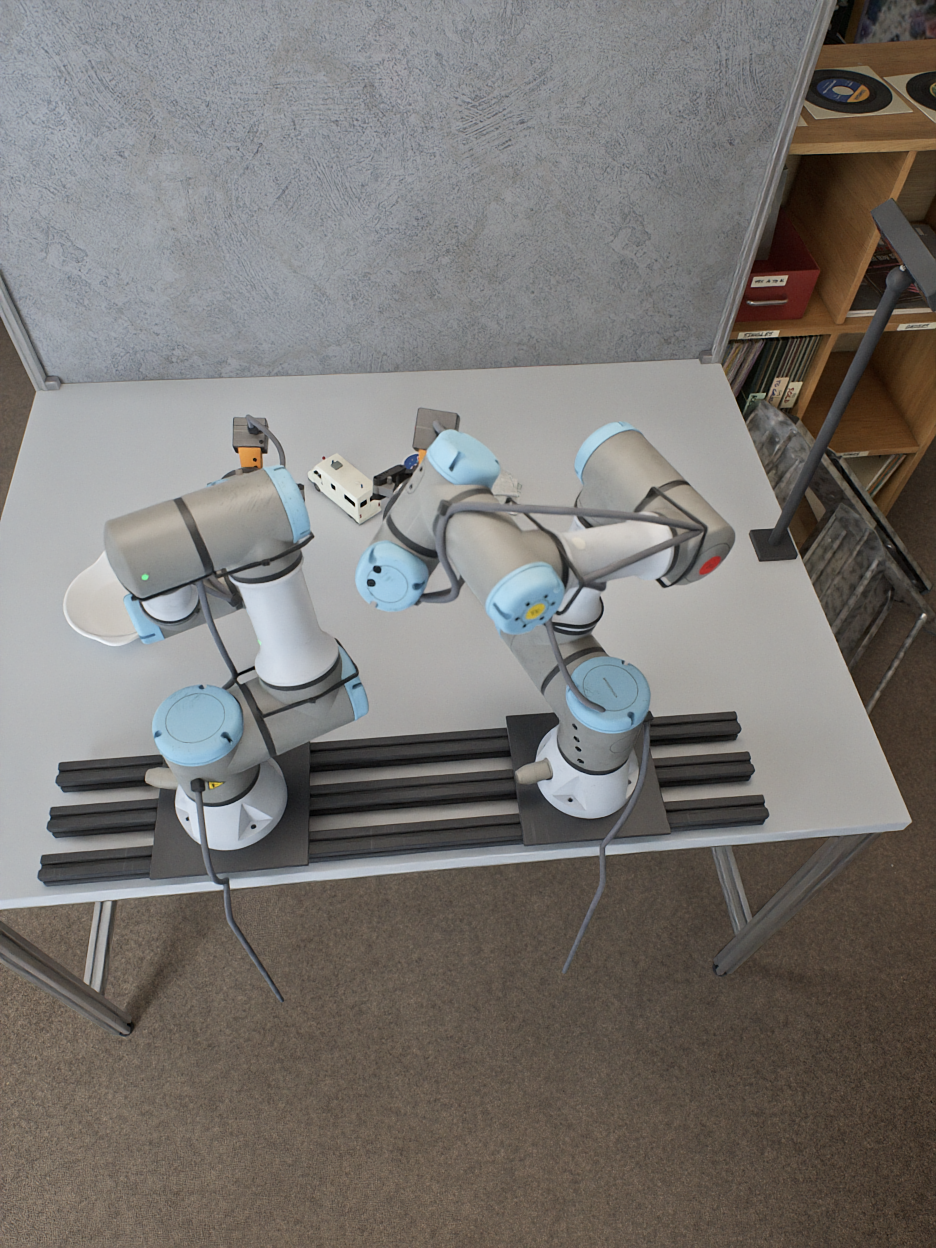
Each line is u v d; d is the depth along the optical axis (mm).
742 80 1259
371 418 1536
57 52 1149
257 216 1351
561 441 1515
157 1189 1554
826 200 1799
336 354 1568
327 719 952
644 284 1516
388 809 1104
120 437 1487
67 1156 1579
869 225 1655
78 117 1212
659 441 1521
